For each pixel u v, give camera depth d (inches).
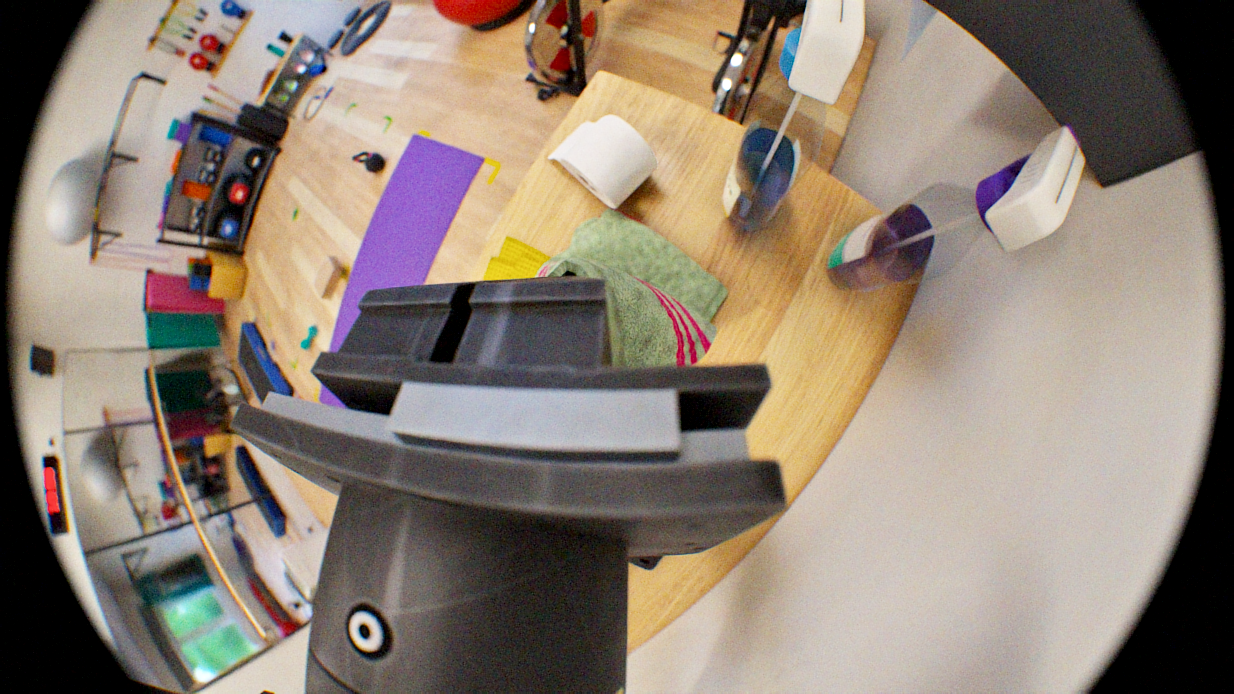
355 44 69.18
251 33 43.66
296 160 72.90
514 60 56.14
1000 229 3.64
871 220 10.27
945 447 6.59
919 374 9.60
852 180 30.93
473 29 58.77
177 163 40.97
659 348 7.20
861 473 9.93
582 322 2.24
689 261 13.51
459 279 56.37
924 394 8.80
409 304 2.37
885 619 4.54
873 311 12.45
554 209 15.44
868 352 12.46
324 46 74.02
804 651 5.93
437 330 2.25
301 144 72.91
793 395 13.14
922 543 5.31
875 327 12.41
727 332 13.79
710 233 14.02
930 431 7.61
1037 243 5.06
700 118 14.17
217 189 58.18
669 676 9.80
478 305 2.36
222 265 67.39
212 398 63.37
